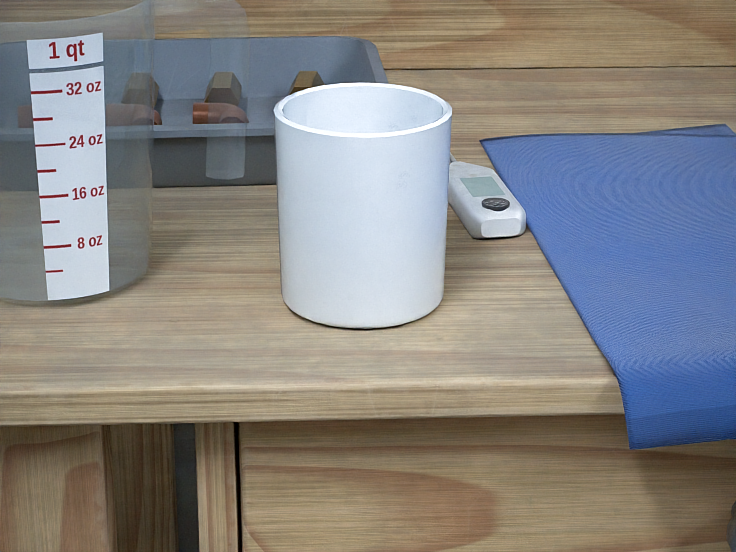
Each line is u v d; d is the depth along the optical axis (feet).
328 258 2.550
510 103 3.667
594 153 3.330
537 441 2.592
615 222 2.989
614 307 2.657
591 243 2.900
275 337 2.574
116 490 4.093
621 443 2.601
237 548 2.646
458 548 2.658
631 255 2.849
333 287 2.567
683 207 3.058
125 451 4.054
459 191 3.019
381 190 2.498
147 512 4.122
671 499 2.644
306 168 2.511
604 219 3.002
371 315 2.579
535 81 3.820
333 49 3.656
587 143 3.386
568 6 3.856
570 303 2.696
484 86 3.782
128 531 4.139
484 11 3.850
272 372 2.464
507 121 3.552
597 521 2.653
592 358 2.513
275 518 2.619
